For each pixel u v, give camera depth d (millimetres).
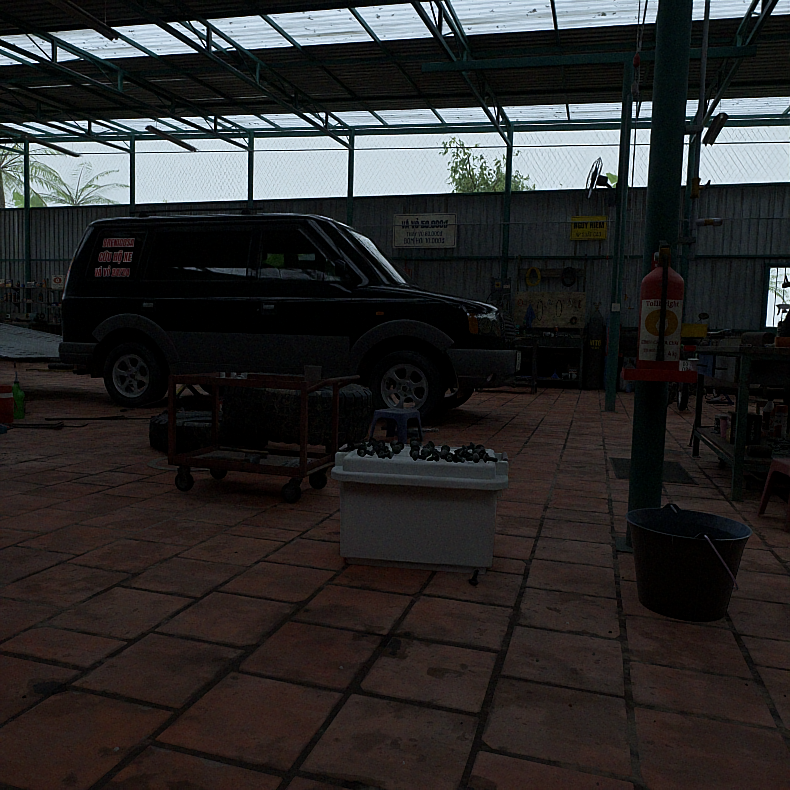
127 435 4613
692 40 7755
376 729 1226
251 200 13051
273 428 3545
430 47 8592
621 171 7160
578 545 2395
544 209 11650
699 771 1133
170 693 1327
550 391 10329
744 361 3131
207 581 1933
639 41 7386
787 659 1557
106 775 1078
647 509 1991
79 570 1989
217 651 1508
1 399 4984
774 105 10240
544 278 11708
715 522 1932
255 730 1210
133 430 4866
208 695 1322
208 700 1304
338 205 12716
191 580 1938
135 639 1559
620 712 1309
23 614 1671
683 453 4591
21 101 12159
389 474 2050
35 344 7418
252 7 7507
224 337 5954
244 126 13136
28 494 2884
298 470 2810
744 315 10843
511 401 8311
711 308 10977
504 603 1841
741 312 10870
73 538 2294
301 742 1179
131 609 1721
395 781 1083
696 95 9929
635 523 1947
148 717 1241
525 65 7396
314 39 8513
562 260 11605
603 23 7628
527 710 1306
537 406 7746
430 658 1507
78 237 14506
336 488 3183
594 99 10393
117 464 3593
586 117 11383
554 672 1460
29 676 1374
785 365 3149
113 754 1129
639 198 11178
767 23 7384
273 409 3524
